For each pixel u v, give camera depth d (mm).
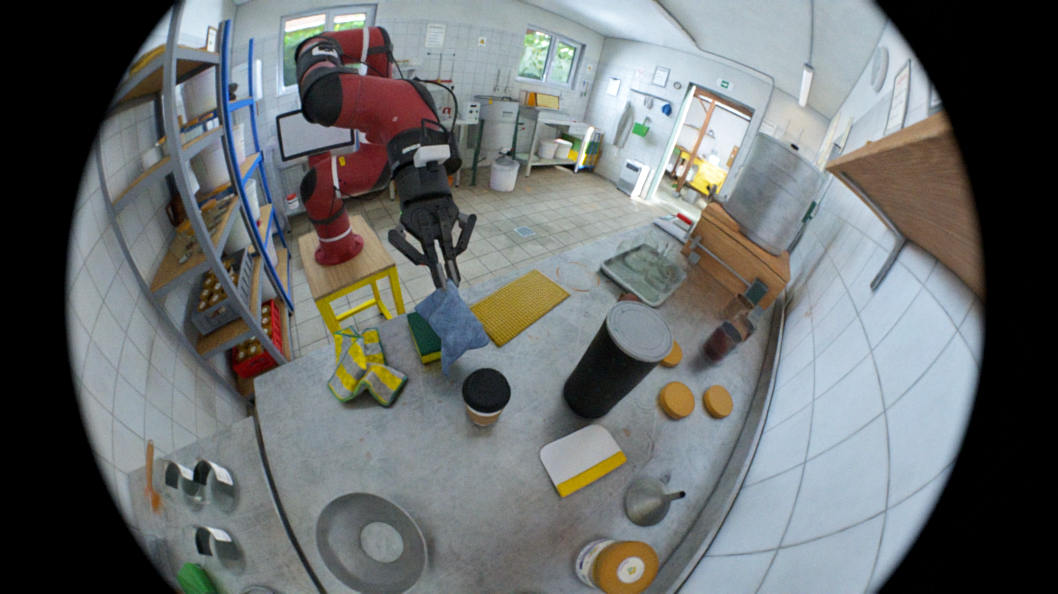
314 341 1277
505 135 2734
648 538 288
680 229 1010
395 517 254
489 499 320
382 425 364
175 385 356
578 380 413
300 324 1325
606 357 340
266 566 119
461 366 473
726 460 391
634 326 340
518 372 486
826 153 1129
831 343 319
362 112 263
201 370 570
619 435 423
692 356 583
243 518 157
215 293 650
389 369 417
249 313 703
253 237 914
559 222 2709
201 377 553
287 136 494
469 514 298
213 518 116
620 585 177
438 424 389
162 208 361
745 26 845
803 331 494
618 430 430
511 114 2576
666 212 3714
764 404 432
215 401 600
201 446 190
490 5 1857
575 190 3487
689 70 2362
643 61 2761
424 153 263
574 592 222
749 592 90
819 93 952
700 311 716
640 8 1440
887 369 120
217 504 141
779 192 594
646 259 850
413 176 308
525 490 338
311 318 1377
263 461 250
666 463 388
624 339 320
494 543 272
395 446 346
